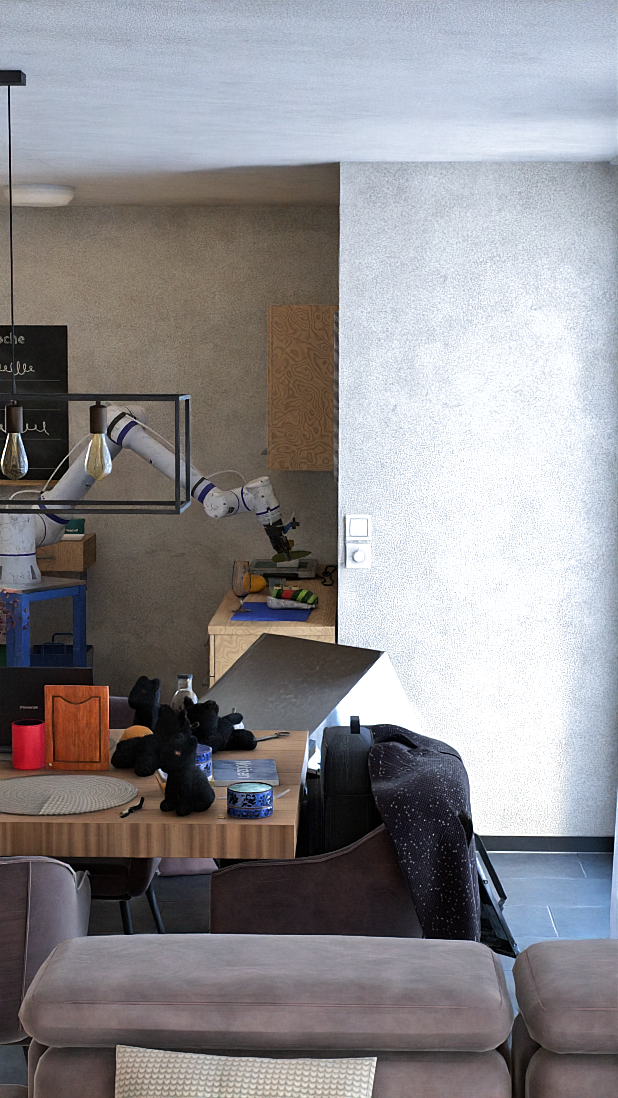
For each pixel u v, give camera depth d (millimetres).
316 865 4012
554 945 2880
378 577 6325
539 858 6334
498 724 6370
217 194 7491
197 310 8140
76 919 3687
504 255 6191
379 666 5383
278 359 7255
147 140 5568
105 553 8273
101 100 4678
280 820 3886
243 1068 2546
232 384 8172
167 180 6879
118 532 8261
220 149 5812
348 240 6201
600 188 6157
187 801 3919
